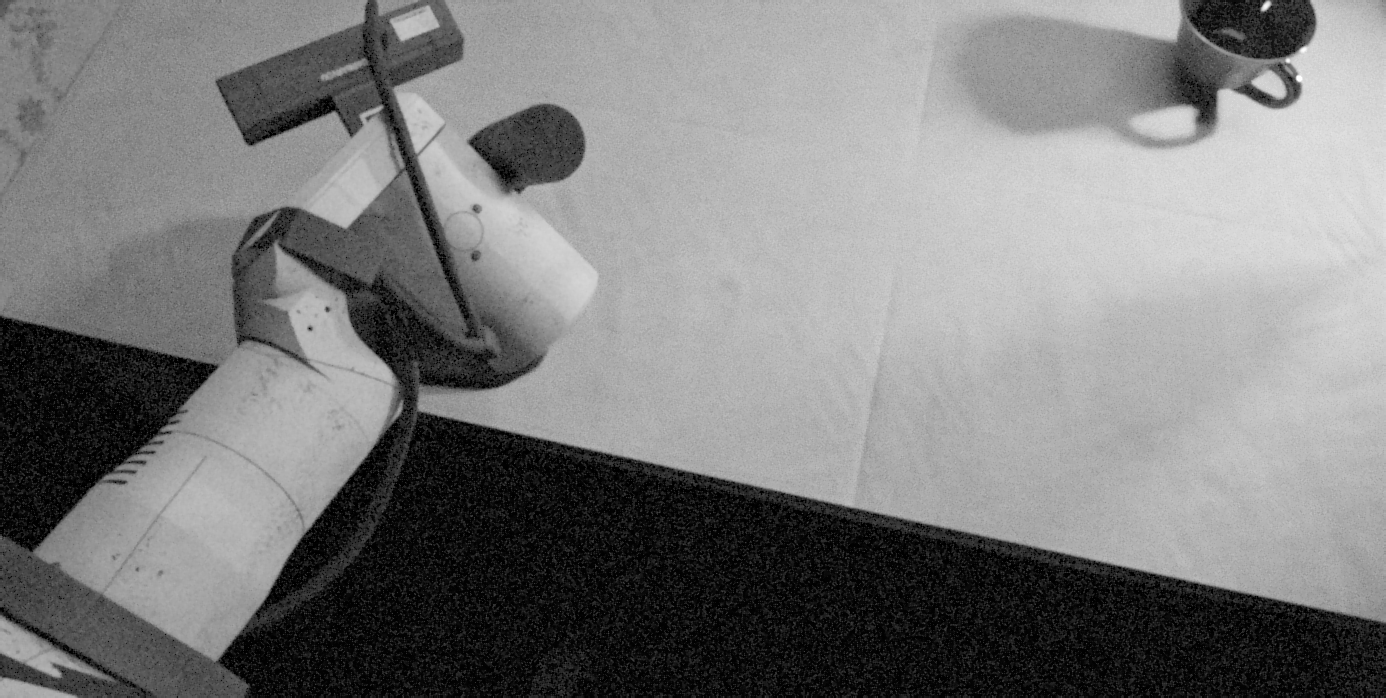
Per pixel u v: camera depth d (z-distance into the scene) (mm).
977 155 835
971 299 777
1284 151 830
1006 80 869
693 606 1391
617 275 794
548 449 794
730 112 861
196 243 817
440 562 1426
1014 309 772
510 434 747
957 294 779
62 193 843
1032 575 1397
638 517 1447
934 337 764
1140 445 723
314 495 371
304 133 863
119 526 327
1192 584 687
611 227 813
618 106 866
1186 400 737
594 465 1483
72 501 1477
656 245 805
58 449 1514
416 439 1507
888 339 764
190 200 836
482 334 425
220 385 365
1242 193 813
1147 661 1343
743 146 845
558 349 767
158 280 803
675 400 747
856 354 759
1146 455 719
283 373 367
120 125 873
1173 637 1355
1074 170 827
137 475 341
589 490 1467
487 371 751
